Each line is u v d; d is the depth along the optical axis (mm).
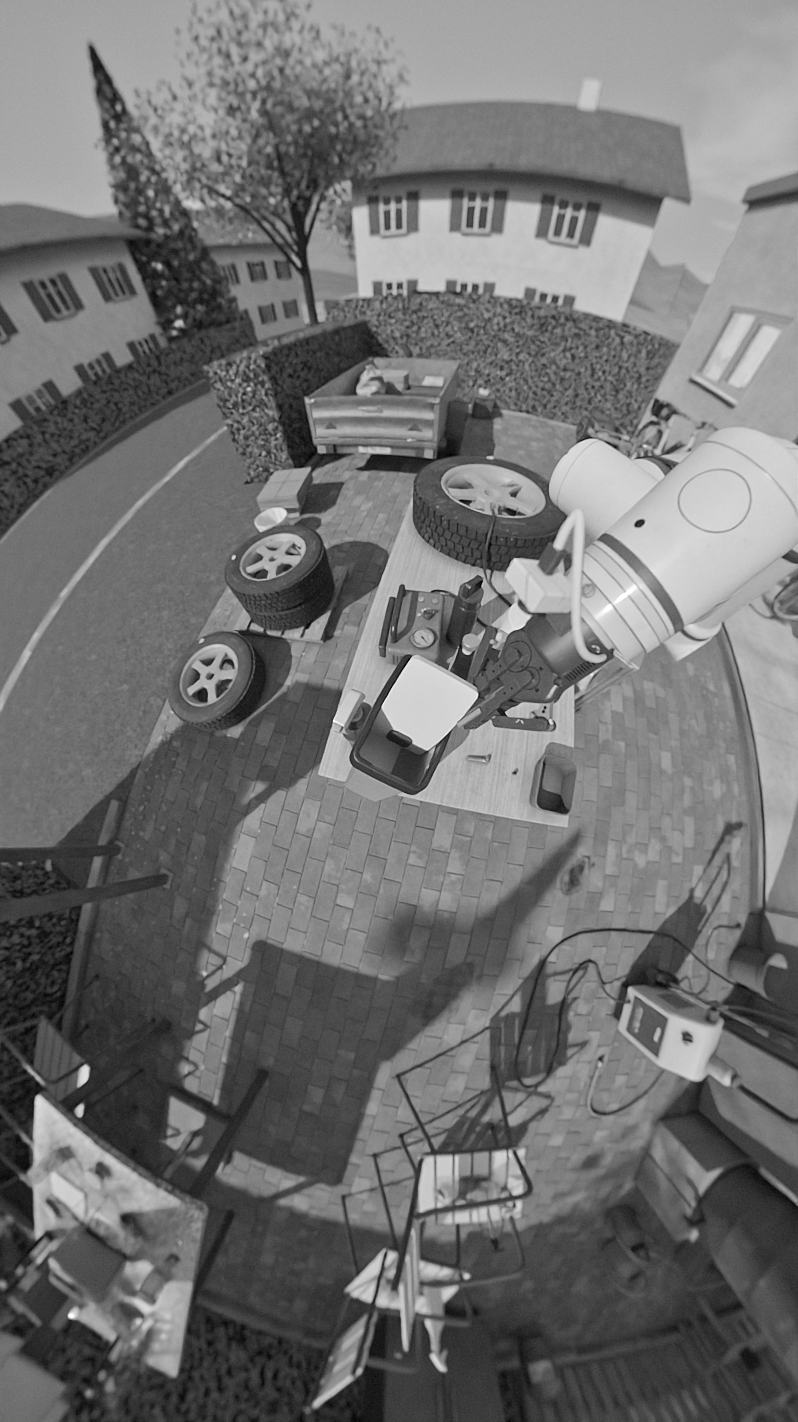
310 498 2426
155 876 1212
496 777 724
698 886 1125
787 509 78
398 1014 1039
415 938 1184
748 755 1369
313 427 1940
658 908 1118
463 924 1198
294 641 1801
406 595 827
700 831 1239
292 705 1643
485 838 1345
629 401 2522
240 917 1228
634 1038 743
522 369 2682
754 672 1601
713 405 1488
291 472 2160
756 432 74
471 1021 1005
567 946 1109
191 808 1439
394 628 723
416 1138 744
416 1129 768
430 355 2807
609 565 159
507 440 2891
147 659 1828
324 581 1652
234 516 2406
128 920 1190
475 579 631
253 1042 970
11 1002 625
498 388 3032
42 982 821
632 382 2283
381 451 2115
